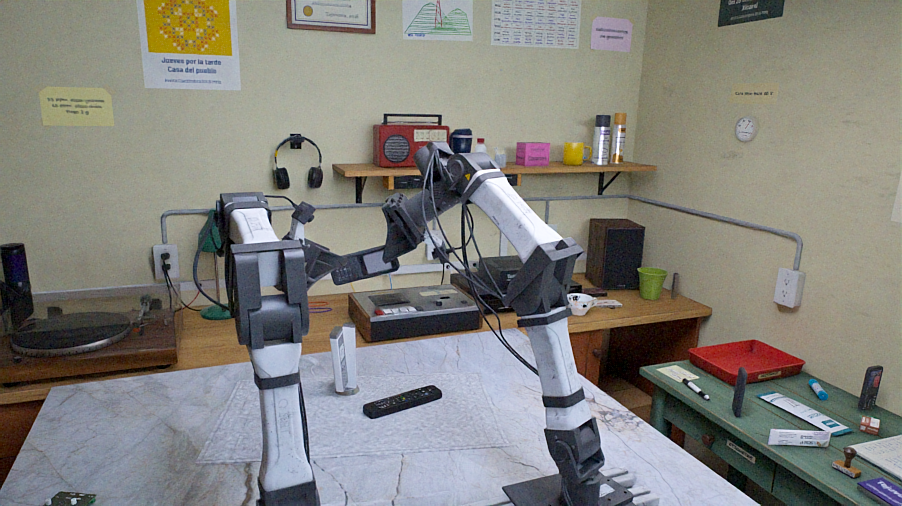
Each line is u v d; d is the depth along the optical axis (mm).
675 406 1877
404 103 2294
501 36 2366
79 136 1945
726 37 2186
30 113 1884
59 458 1206
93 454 1222
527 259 965
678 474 1206
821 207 1883
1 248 1814
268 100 2120
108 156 1987
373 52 2209
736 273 2211
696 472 1214
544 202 2614
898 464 1435
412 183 2132
